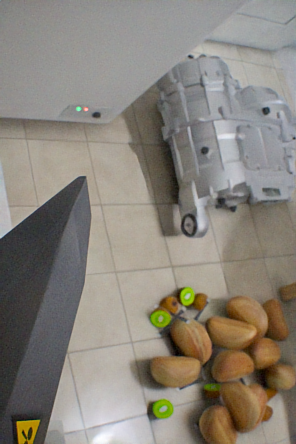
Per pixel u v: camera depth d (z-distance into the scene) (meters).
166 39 1.461
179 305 1.824
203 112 1.835
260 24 2.327
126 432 1.573
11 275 0.091
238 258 2.032
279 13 2.276
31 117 1.686
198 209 1.822
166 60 1.561
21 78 1.472
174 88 1.867
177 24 1.407
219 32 2.314
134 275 1.768
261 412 1.746
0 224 0.621
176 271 1.862
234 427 1.693
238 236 2.068
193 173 1.833
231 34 2.352
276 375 1.816
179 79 1.872
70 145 1.798
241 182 1.813
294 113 2.517
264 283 2.062
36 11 1.227
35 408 0.100
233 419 1.690
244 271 2.027
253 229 2.123
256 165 1.849
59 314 0.109
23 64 1.413
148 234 1.850
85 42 1.390
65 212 0.110
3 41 1.300
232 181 1.802
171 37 1.457
